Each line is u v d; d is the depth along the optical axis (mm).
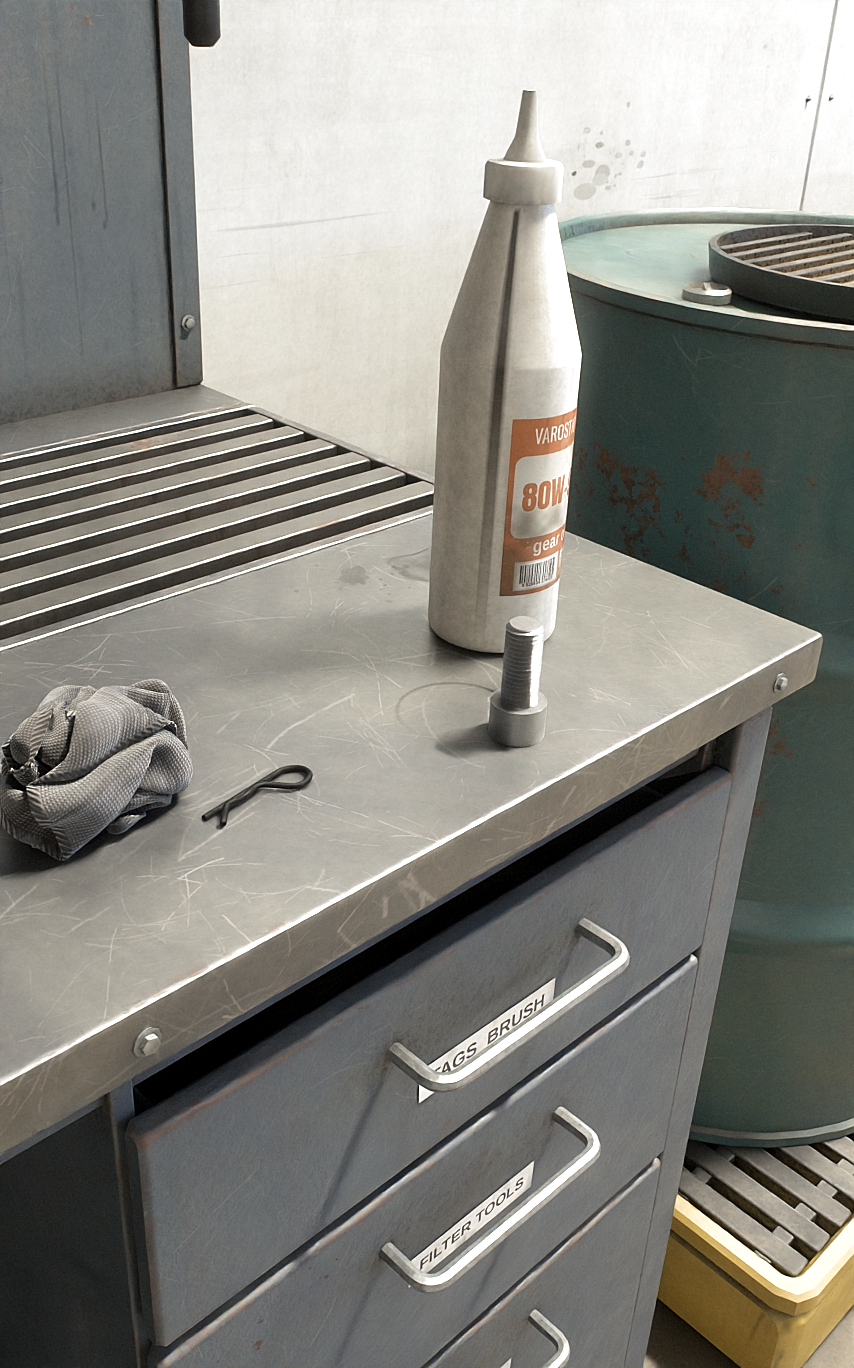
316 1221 672
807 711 1140
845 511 1051
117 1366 667
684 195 1678
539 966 739
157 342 1171
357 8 1221
